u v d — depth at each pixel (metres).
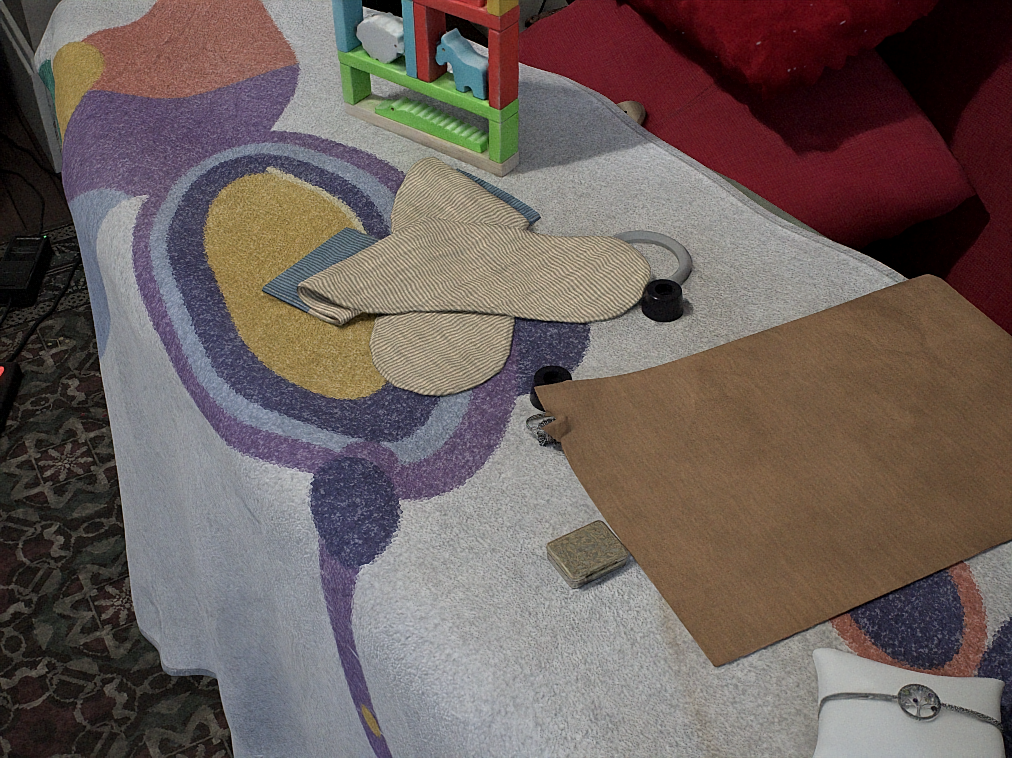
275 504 0.684
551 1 2.846
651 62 1.152
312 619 0.708
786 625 0.613
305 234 0.845
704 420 0.716
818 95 1.035
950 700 0.552
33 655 1.687
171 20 1.060
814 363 0.751
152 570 1.115
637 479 0.683
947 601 0.626
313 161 0.908
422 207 0.852
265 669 0.894
